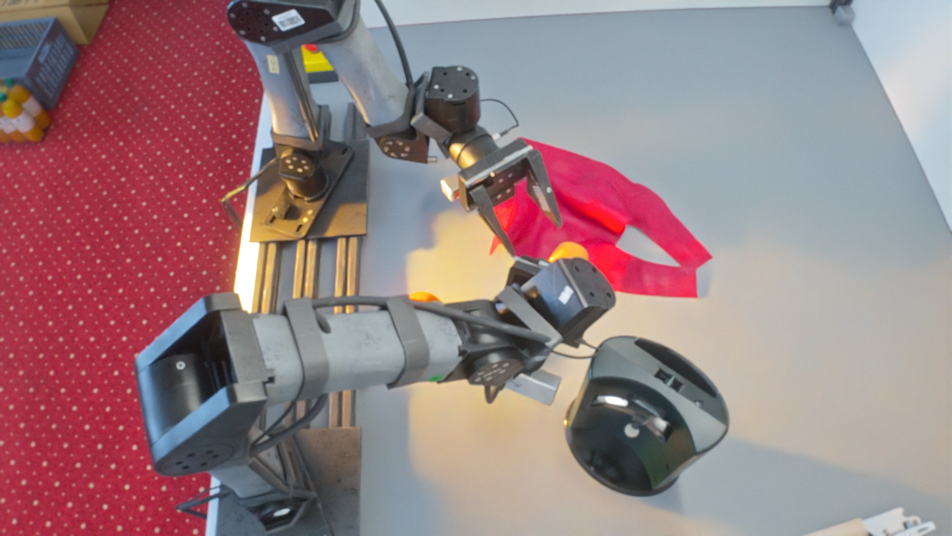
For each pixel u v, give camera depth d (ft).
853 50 3.824
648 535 2.594
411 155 2.841
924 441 2.687
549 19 4.061
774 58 3.814
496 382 1.966
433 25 4.090
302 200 3.303
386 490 2.743
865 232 3.206
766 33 3.920
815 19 3.968
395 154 2.846
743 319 3.021
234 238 6.220
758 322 3.009
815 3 4.011
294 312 1.527
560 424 2.838
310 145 2.854
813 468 2.673
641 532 2.601
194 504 2.593
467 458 2.790
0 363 5.714
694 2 4.009
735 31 3.938
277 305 3.195
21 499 5.098
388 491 2.741
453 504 2.701
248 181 3.359
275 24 2.215
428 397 2.931
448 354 1.723
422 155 2.833
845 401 2.801
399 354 1.645
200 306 1.442
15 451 5.301
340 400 2.860
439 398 2.926
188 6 7.964
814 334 2.962
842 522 2.558
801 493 2.628
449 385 2.952
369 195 3.480
